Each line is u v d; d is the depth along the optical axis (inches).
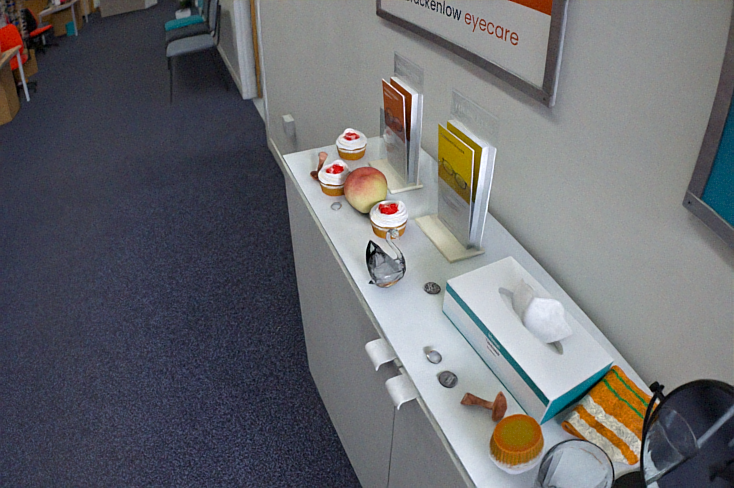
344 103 60.86
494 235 33.61
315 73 69.33
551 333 23.35
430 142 42.40
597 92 22.61
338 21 54.85
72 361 69.13
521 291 25.12
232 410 64.36
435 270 30.91
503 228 34.23
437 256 31.93
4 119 155.90
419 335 26.89
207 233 94.71
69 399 63.40
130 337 73.81
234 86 157.95
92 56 220.16
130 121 140.89
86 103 159.88
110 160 120.96
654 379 23.29
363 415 38.38
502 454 19.35
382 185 34.28
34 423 59.07
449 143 29.15
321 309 43.00
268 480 56.39
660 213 20.84
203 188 107.51
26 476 51.81
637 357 24.47
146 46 218.69
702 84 16.03
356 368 36.11
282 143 105.86
